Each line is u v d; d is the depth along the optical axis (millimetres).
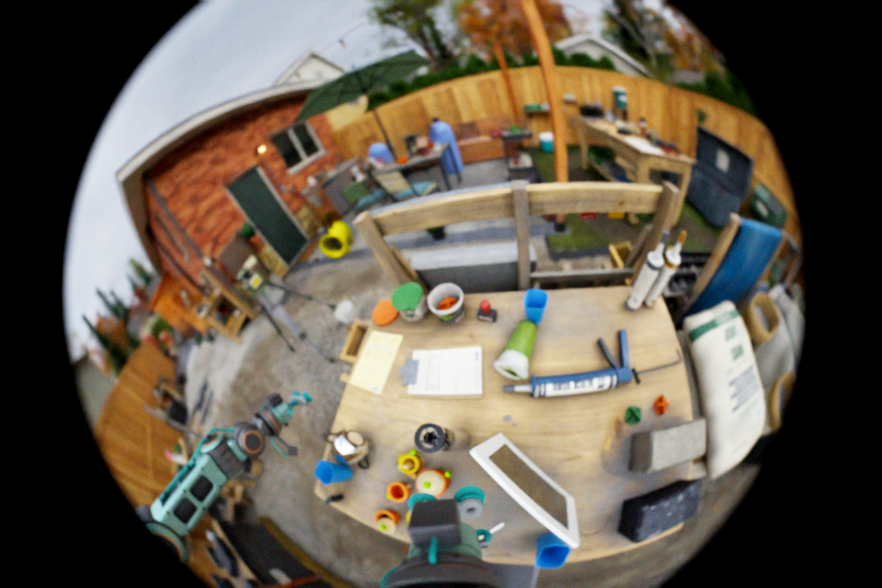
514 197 496
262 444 254
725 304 264
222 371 2310
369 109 4323
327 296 2428
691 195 1237
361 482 424
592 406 386
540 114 3085
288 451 302
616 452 282
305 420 1403
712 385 198
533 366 518
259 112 2233
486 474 375
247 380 1953
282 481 1019
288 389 1676
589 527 180
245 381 1953
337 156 4582
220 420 1621
